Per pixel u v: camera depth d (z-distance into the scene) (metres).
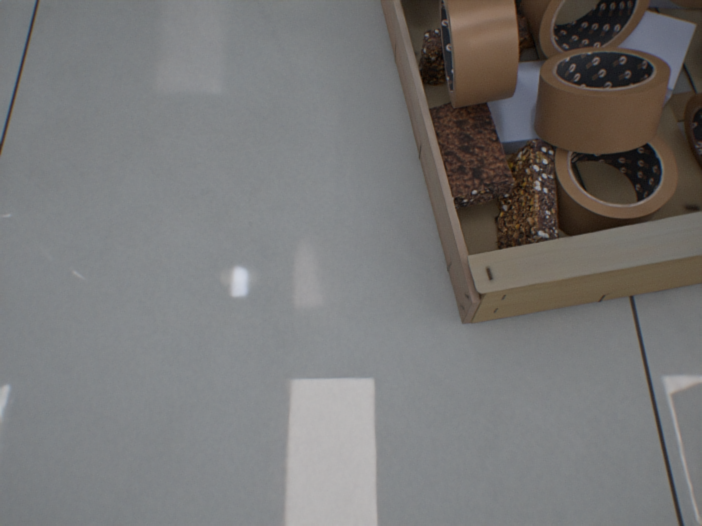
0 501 0.464
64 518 0.458
